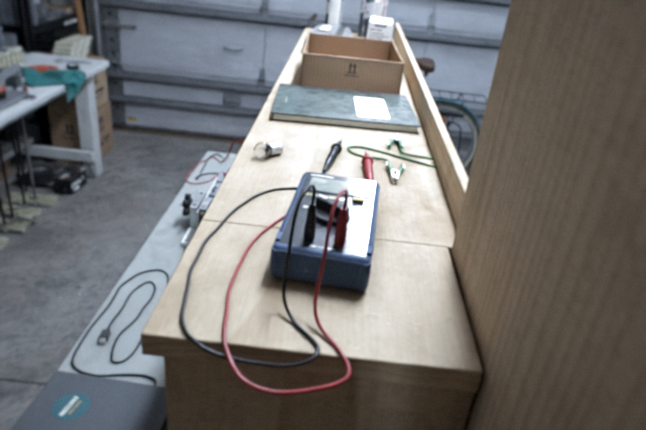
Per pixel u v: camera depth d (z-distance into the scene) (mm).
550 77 357
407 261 549
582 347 275
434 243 587
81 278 2682
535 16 399
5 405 1973
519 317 365
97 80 3784
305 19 4079
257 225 586
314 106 944
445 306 487
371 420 453
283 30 4138
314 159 767
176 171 3896
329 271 484
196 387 447
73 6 4042
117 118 4518
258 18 4047
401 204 664
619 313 245
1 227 2972
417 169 770
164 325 430
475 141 3936
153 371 1002
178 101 4424
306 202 559
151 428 860
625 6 270
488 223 457
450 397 436
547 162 346
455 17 4018
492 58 4143
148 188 3617
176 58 4275
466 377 420
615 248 255
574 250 296
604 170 273
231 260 520
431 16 4017
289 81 1135
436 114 862
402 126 906
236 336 426
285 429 463
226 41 4201
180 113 4485
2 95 2497
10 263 2736
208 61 4272
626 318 239
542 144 358
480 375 418
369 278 515
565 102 329
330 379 434
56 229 3059
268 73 4286
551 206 333
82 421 860
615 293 250
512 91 433
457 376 420
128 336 1078
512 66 440
